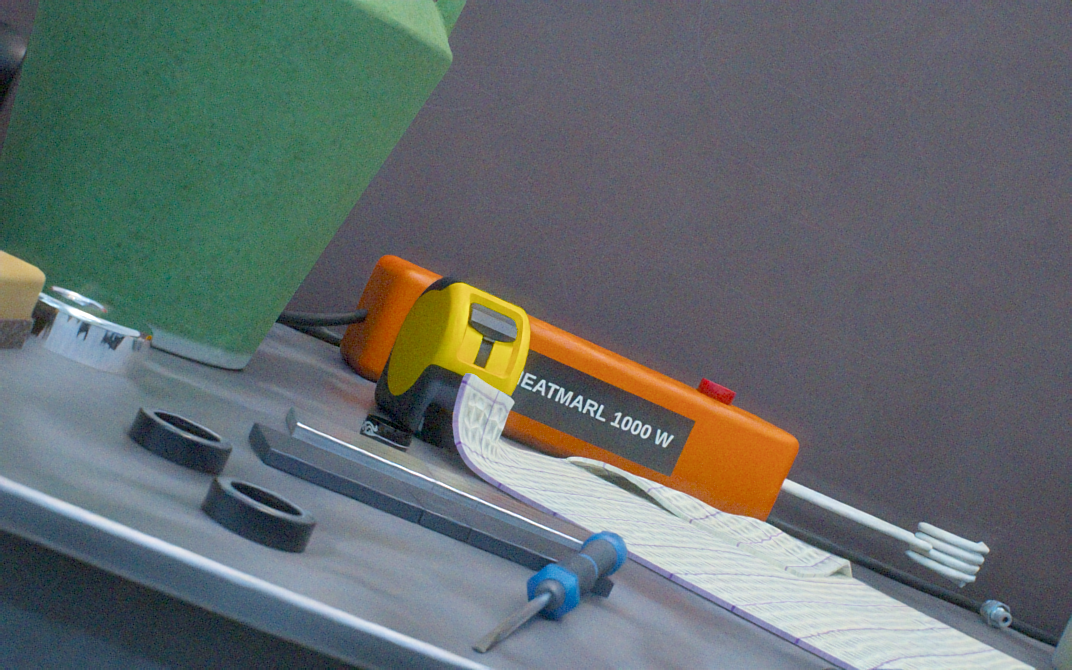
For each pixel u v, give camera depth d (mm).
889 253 1204
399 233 1127
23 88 733
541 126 1137
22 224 720
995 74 1201
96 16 699
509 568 597
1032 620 1273
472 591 531
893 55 1183
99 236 708
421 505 605
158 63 692
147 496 461
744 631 688
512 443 982
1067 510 1266
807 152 1179
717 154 1166
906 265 1208
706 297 1179
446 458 799
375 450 680
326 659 481
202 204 708
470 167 1131
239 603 427
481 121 1128
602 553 600
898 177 1197
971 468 1243
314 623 432
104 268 710
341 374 940
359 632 435
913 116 1193
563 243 1152
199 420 608
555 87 1135
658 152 1157
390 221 1124
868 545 1234
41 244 715
